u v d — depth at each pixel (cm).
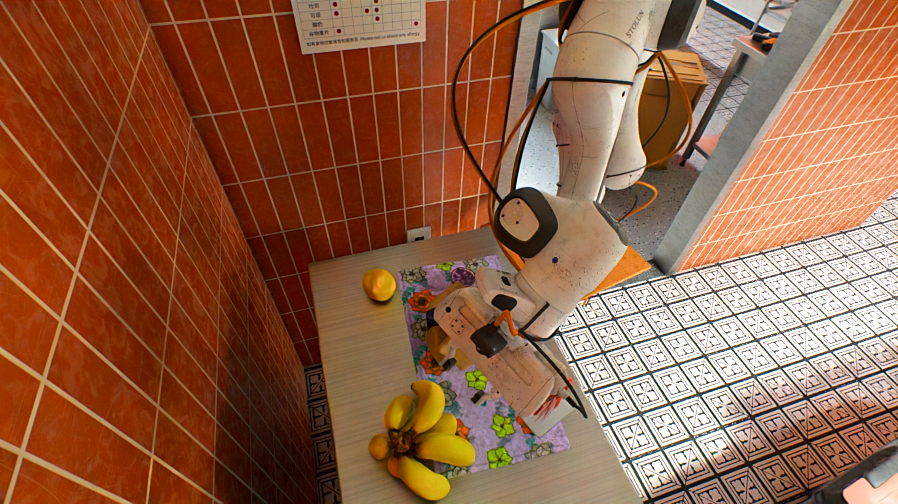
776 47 161.4
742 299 233.5
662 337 216.9
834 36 150.6
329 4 97.8
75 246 49.5
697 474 175.8
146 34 87.4
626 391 198.0
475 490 73.1
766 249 257.7
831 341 217.9
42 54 51.0
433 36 109.9
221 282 102.1
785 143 187.1
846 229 270.8
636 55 60.2
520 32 115.1
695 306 229.7
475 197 155.3
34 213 43.9
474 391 83.9
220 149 114.7
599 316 224.0
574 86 60.8
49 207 46.4
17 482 35.2
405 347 90.2
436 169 141.0
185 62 97.8
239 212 130.5
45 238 44.8
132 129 71.3
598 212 54.7
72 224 49.8
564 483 74.1
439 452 67.3
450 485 73.5
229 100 106.5
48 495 38.1
